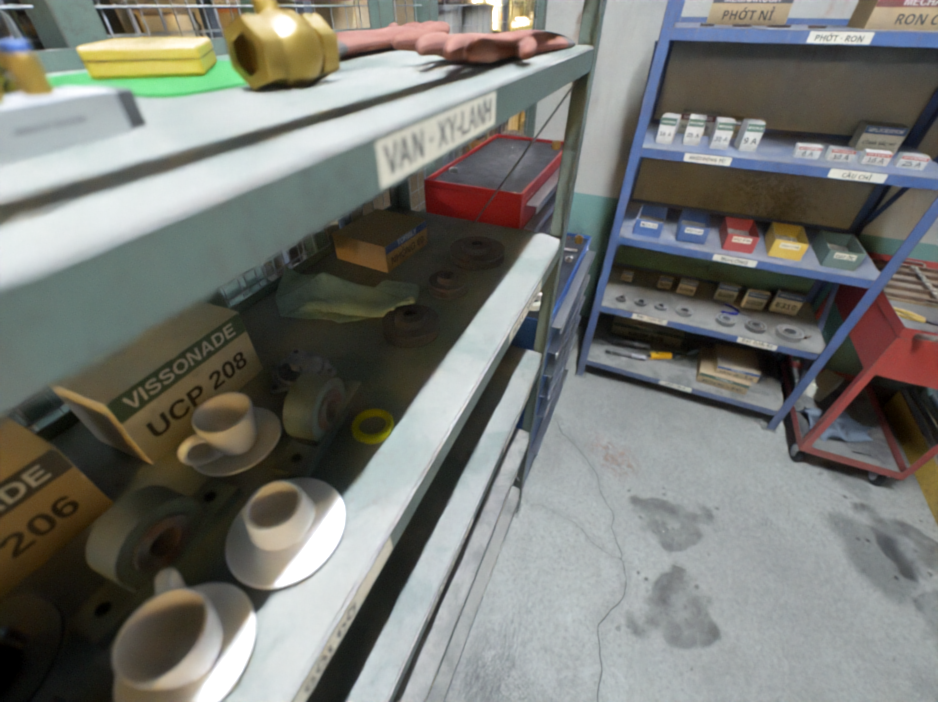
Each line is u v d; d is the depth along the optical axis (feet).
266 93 1.162
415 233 3.031
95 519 1.496
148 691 1.109
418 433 1.808
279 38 1.099
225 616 1.247
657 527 5.811
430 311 2.396
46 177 0.602
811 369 6.241
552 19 6.313
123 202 0.528
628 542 5.648
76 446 1.749
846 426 6.506
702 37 4.574
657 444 6.906
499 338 2.321
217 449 1.626
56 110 0.698
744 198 6.674
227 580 1.346
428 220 3.578
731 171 6.531
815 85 5.586
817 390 7.047
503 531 5.292
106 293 0.459
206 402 1.658
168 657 1.156
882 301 5.353
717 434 7.071
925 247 6.118
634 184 7.136
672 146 5.460
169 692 1.111
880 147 5.216
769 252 5.742
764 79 5.754
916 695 4.406
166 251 0.506
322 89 1.218
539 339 4.056
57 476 1.347
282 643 1.214
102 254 0.445
